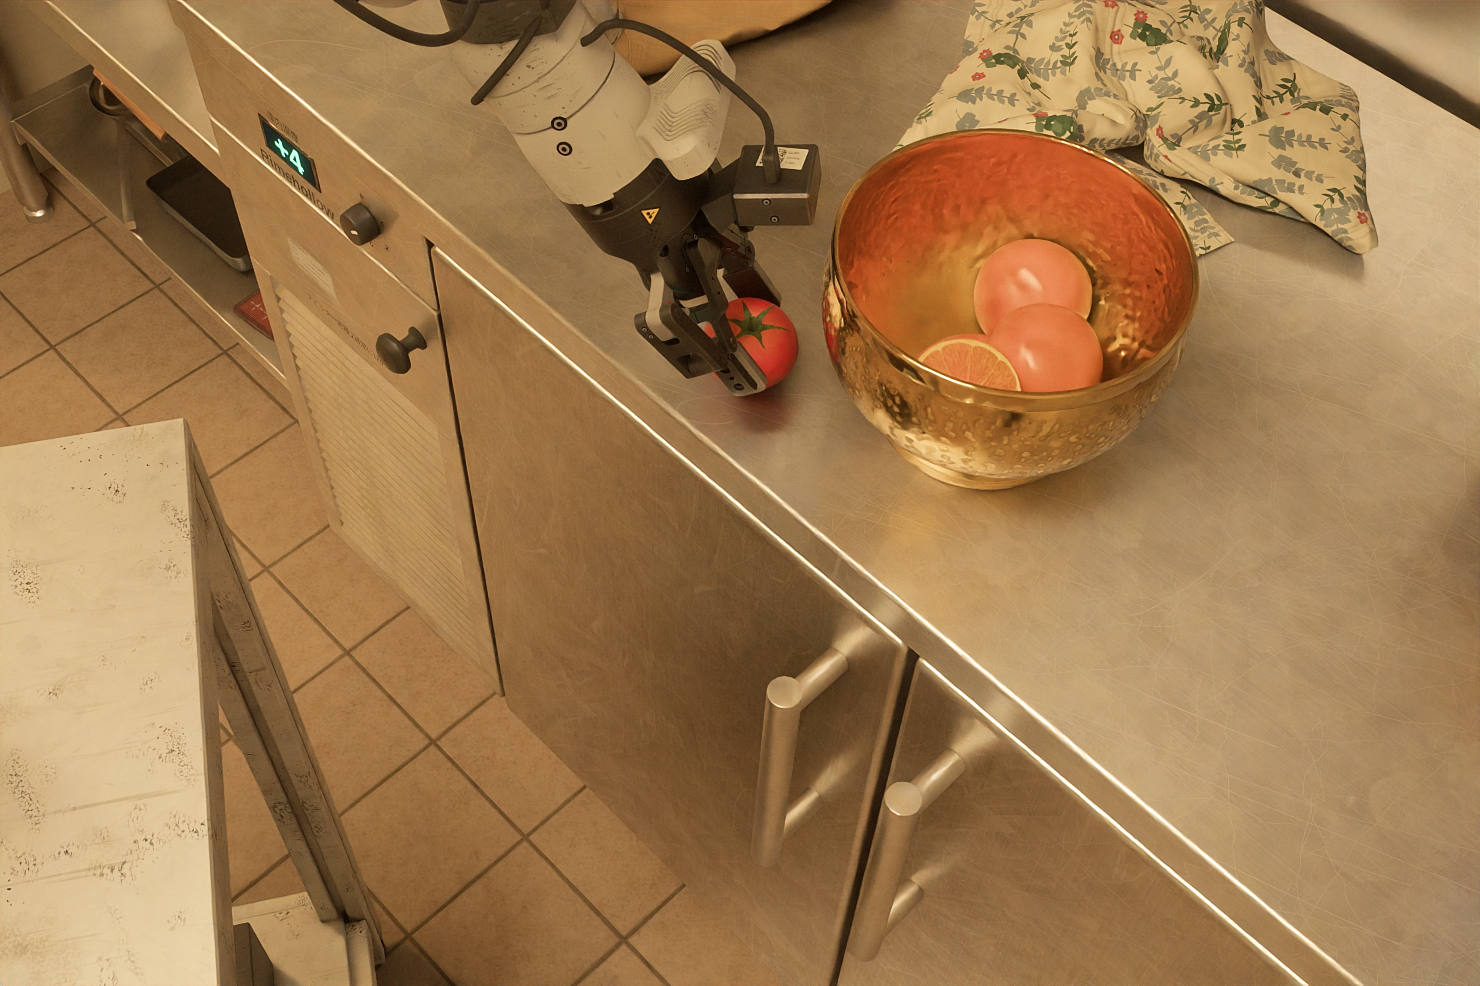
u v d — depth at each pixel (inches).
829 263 35.77
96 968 30.26
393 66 46.33
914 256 39.90
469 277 44.00
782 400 39.79
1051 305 37.71
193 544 35.77
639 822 61.29
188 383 79.52
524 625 57.72
